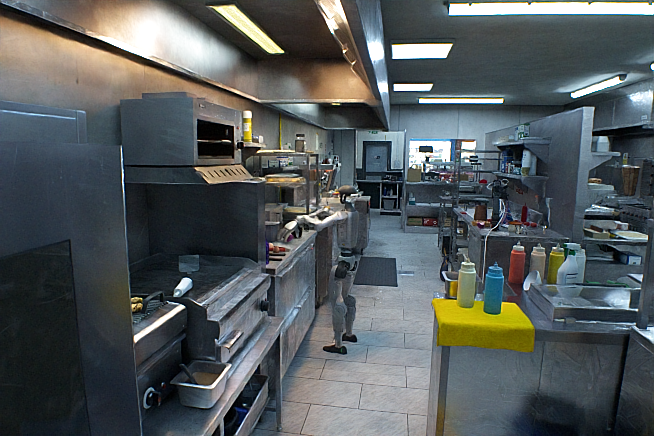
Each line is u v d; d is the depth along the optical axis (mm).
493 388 1713
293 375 2913
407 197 8828
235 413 1841
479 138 8466
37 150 437
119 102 2026
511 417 1718
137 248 2227
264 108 4285
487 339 1672
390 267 5818
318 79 3927
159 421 1329
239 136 2521
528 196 4513
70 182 487
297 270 2948
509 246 3462
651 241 1475
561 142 3624
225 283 1889
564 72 5064
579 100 7325
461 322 1695
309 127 6520
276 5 2527
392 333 3639
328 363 3093
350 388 2755
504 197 3966
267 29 3020
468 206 5784
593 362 1628
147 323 1326
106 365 561
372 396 2662
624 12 2684
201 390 1380
